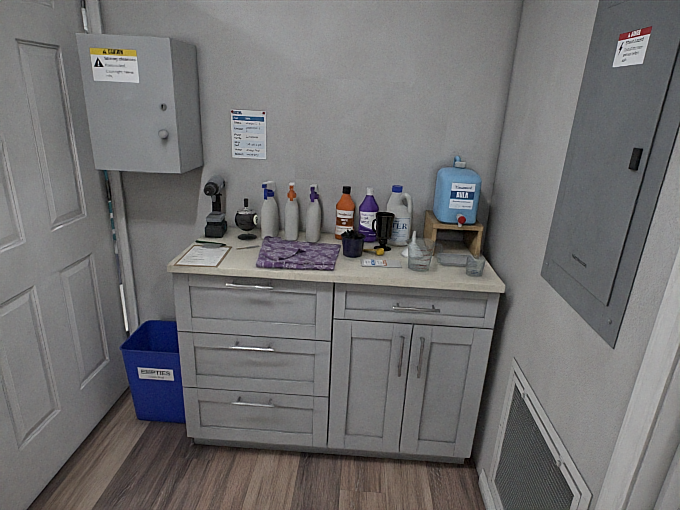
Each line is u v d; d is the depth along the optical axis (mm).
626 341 914
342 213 1877
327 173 1923
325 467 1868
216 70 1803
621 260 943
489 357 1813
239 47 1770
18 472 1554
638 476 851
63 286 1744
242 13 1728
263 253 1620
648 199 866
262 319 1659
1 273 1427
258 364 1728
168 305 2182
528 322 1431
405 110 1819
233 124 1870
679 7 804
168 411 2048
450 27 1709
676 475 829
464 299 1591
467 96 1790
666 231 815
